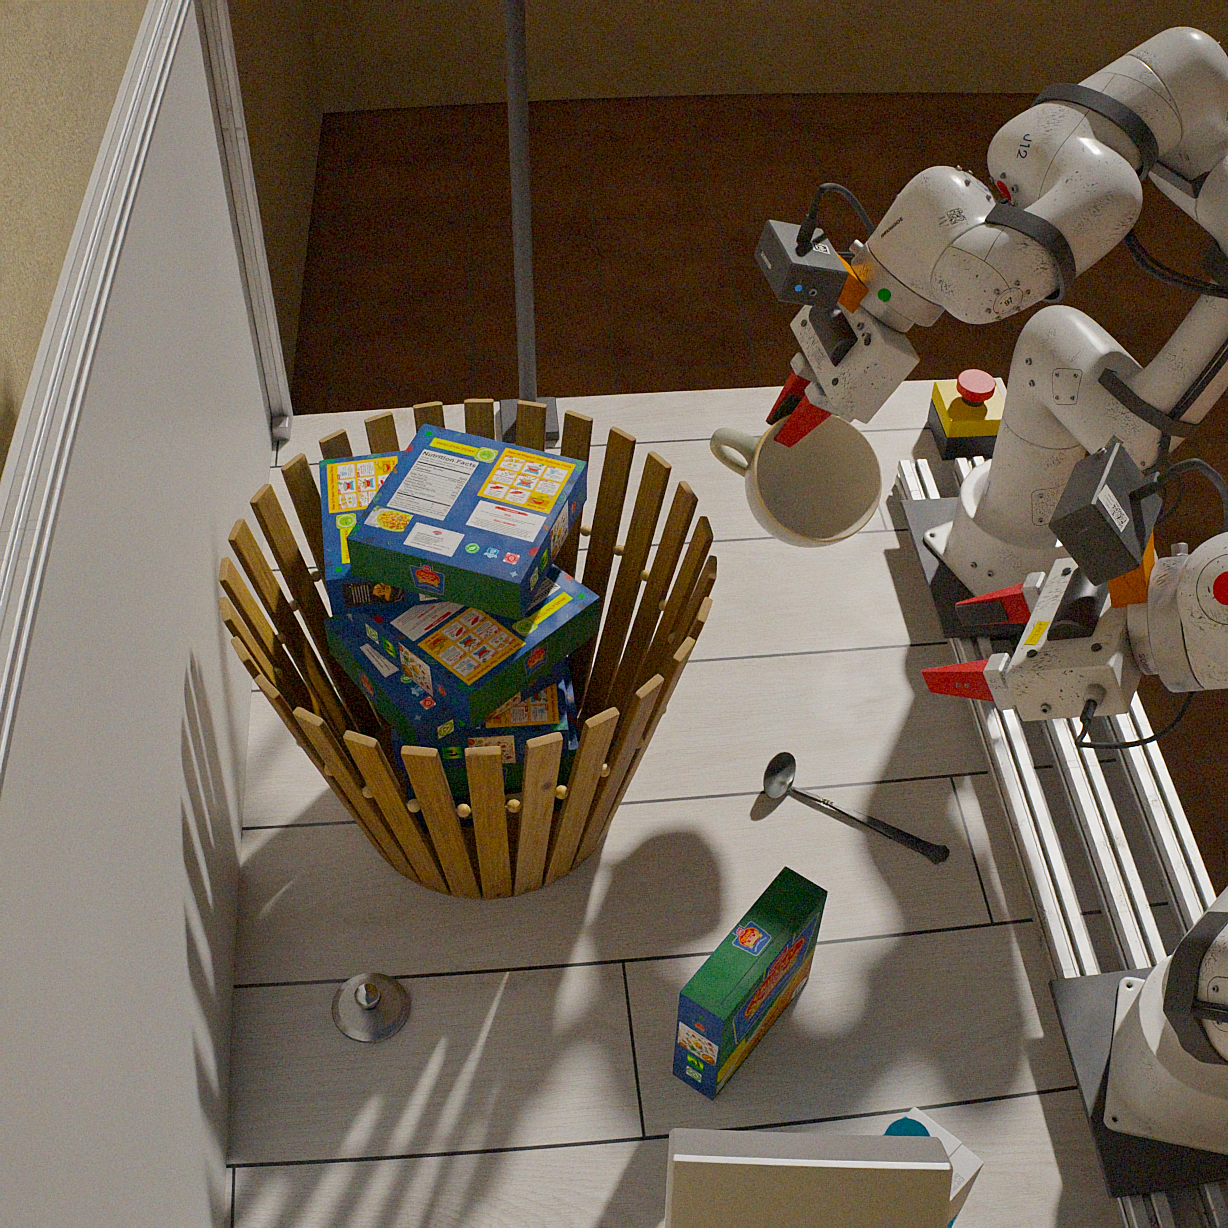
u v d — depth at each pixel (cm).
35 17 129.2
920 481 151.9
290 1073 110.4
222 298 131.4
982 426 154.6
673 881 122.7
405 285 321.1
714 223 338.8
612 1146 107.1
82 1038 73.9
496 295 318.8
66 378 75.0
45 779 72.1
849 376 111.1
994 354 308.0
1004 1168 105.8
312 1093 109.3
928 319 110.6
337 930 119.0
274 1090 109.4
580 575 145.8
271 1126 107.4
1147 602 82.0
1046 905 117.7
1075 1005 110.9
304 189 330.2
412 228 336.3
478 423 120.6
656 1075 111.0
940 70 380.3
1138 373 115.6
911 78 381.5
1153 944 115.2
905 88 383.6
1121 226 104.2
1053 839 122.0
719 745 132.2
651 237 334.4
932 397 159.4
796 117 373.3
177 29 104.8
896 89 383.6
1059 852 121.2
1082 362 119.2
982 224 104.5
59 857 73.3
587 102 376.8
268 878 122.2
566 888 122.2
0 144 119.4
